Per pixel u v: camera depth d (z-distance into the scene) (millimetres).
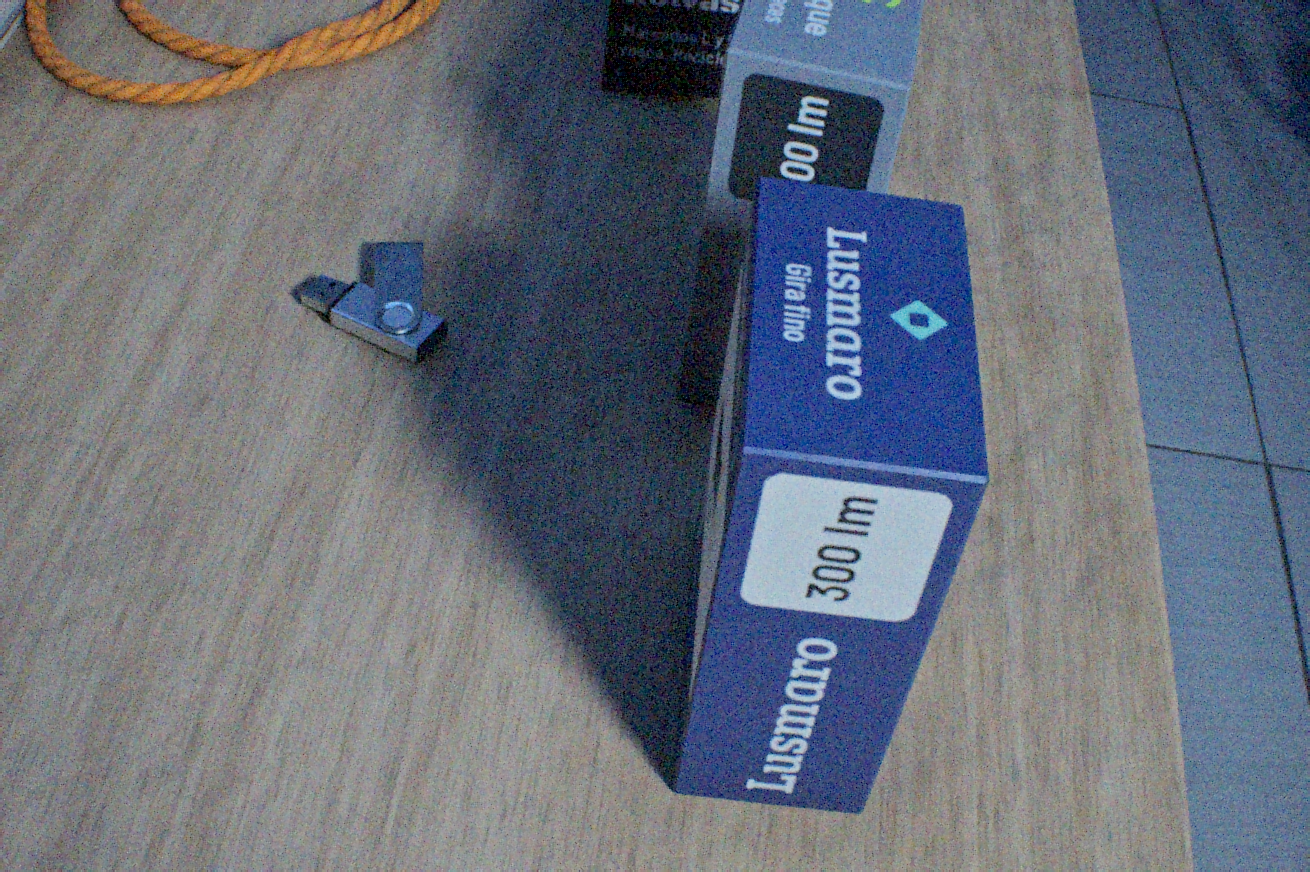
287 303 508
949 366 325
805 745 374
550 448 475
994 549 465
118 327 492
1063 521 476
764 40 408
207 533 438
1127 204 1668
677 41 596
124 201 537
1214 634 1256
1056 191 598
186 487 449
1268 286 1595
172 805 376
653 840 386
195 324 497
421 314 498
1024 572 460
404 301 499
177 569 428
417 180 560
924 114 625
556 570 443
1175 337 1518
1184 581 1293
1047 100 645
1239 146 1782
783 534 319
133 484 447
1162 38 1944
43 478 445
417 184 559
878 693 357
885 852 389
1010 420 505
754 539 321
